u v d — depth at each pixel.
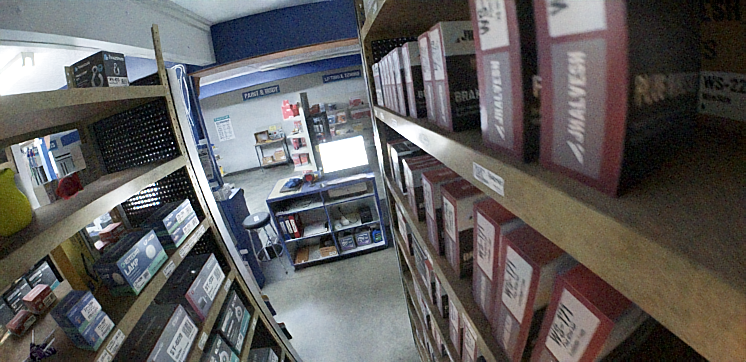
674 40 0.116
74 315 0.245
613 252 0.111
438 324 0.652
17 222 0.222
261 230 3.611
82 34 0.520
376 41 1.035
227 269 1.020
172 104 0.816
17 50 0.493
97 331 0.287
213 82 4.591
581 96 0.141
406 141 0.979
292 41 1.931
